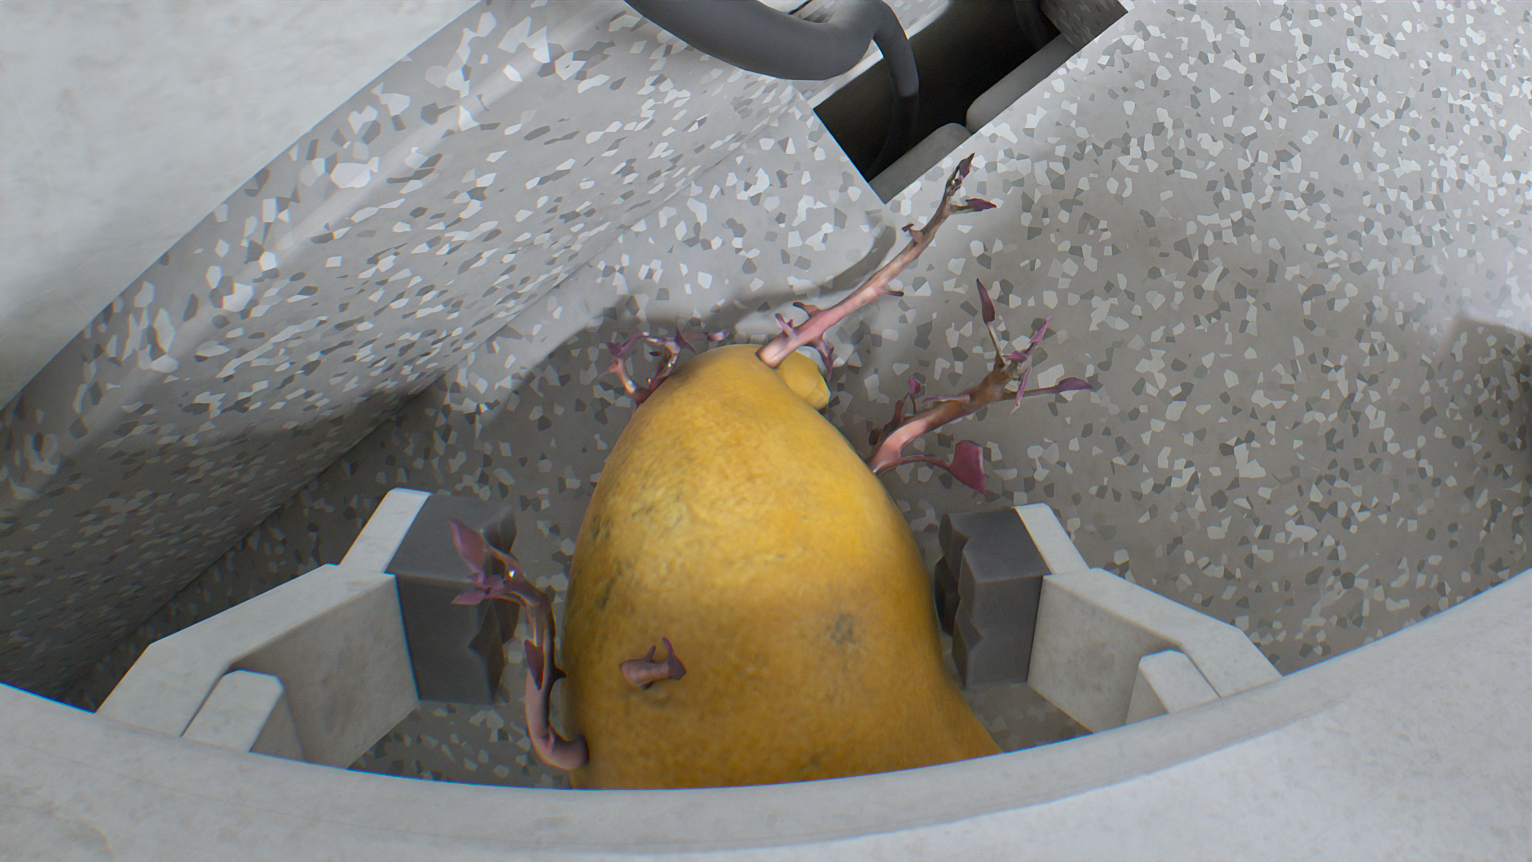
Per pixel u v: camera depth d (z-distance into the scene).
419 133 0.062
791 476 0.077
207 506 0.059
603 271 0.110
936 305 0.122
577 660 0.055
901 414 0.097
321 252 0.057
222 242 0.050
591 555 0.064
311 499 0.079
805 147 0.128
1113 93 0.144
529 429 0.096
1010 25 0.257
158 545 0.052
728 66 0.101
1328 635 0.109
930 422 0.097
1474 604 0.066
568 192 0.090
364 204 0.059
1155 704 0.058
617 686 0.052
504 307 0.097
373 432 0.087
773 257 0.119
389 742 0.065
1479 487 0.125
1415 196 0.148
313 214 0.055
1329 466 0.123
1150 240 0.134
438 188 0.067
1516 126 0.161
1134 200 0.137
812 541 0.071
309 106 0.056
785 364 0.101
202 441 0.053
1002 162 0.134
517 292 0.097
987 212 0.130
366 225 0.061
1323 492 0.120
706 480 0.071
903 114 0.173
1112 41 0.149
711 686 0.055
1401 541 0.118
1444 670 0.055
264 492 0.069
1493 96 0.163
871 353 0.116
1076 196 0.135
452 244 0.076
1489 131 0.159
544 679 0.051
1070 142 0.139
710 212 0.119
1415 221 0.146
